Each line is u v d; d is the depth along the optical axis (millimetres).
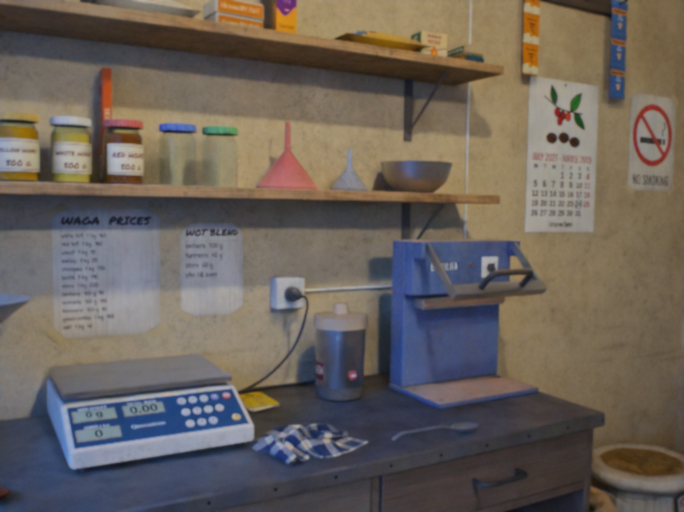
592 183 2130
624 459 2059
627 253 2242
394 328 1611
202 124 1502
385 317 1780
